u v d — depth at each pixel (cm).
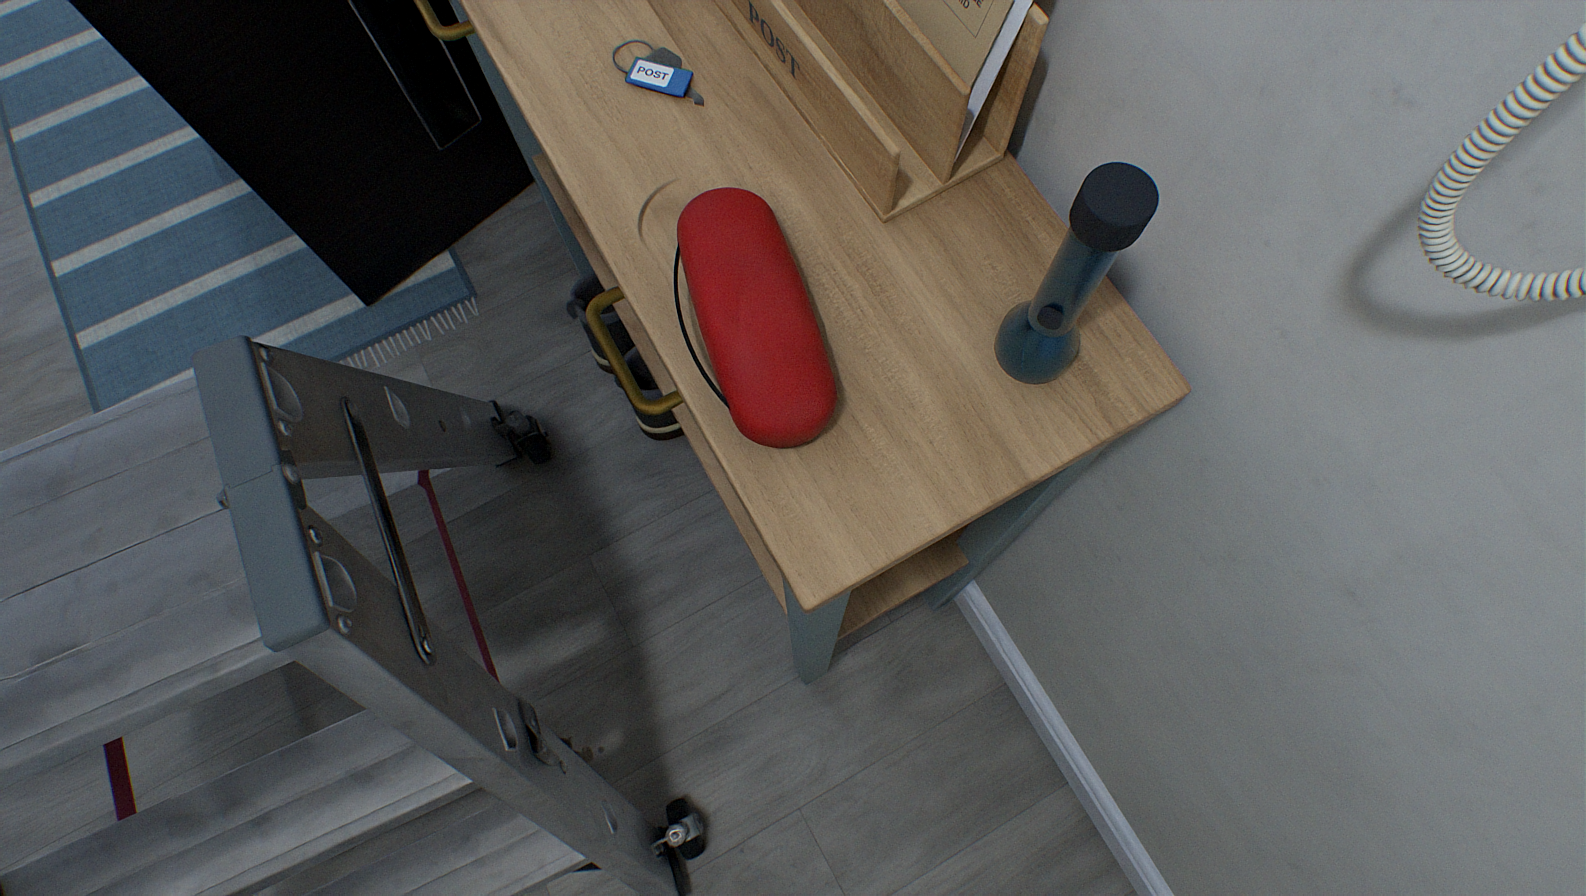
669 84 54.4
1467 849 48.5
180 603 49.3
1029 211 51.7
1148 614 71.6
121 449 52.4
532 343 138.2
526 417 126.9
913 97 48.9
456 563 87.7
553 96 55.0
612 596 124.8
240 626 48.8
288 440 53.3
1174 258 46.9
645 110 54.5
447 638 65.7
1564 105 26.6
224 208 147.1
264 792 66.8
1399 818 53.1
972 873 112.3
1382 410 39.0
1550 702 38.3
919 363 48.5
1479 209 30.6
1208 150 40.9
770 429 43.8
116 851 65.6
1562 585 34.9
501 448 119.2
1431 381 35.9
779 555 45.1
